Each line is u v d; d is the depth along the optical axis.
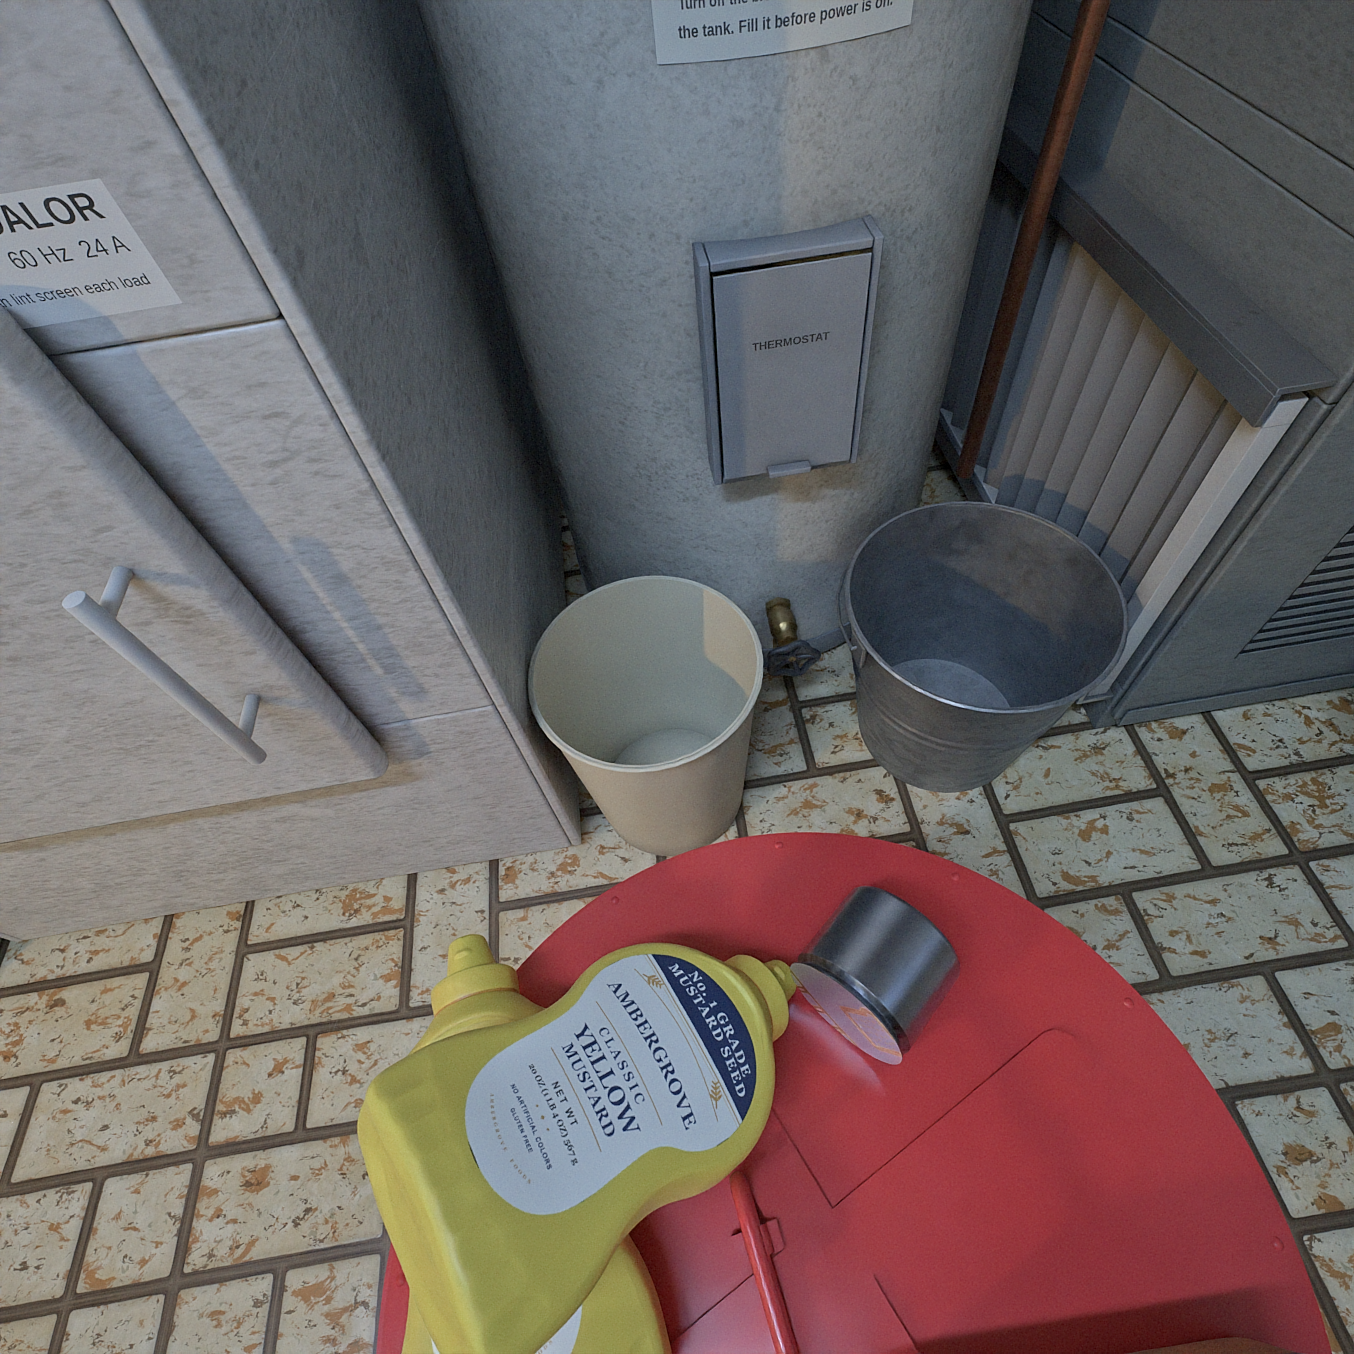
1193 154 0.622
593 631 0.801
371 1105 0.241
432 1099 0.242
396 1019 0.807
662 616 0.813
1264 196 0.563
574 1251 0.229
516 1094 0.252
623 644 0.839
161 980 0.853
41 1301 0.694
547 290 0.647
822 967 0.320
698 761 0.670
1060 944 0.370
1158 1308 0.290
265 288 0.334
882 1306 0.293
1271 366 0.541
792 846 0.412
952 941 0.374
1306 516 0.625
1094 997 0.355
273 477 0.413
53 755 0.539
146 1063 0.804
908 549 0.860
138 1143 0.761
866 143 0.516
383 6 0.583
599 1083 0.266
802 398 0.638
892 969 0.311
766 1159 0.324
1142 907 0.805
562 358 0.703
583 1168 0.244
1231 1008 0.743
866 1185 0.316
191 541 0.415
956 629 0.958
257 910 0.891
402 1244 0.242
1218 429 0.613
